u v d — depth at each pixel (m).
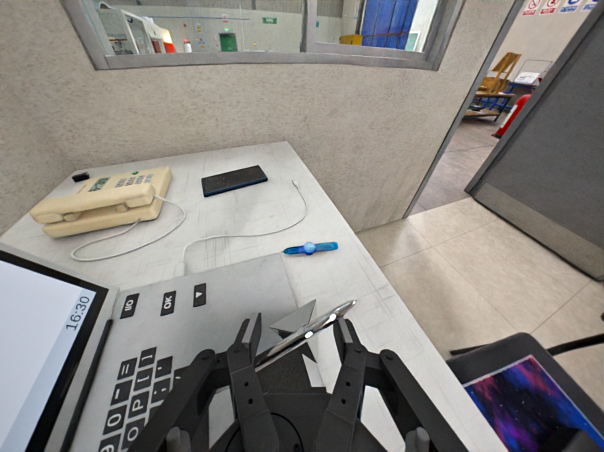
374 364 0.105
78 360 0.157
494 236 1.305
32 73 0.374
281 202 0.418
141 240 0.324
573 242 1.087
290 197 0.433
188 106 0.531
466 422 0.161
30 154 0.399
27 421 0.115
